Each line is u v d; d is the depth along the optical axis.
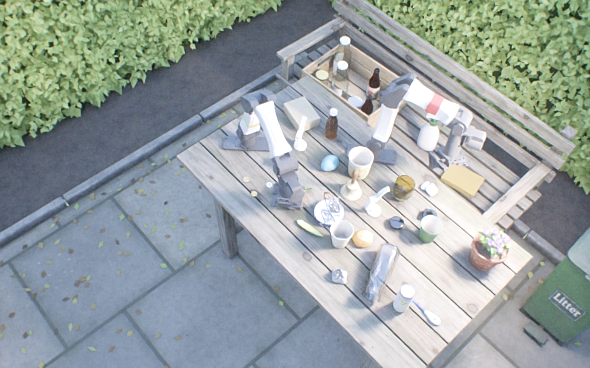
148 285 2.687
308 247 2.012
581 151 2.935
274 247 2.007
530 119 2.316
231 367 2.480
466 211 2.127
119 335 2.540
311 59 2.998
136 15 3.027
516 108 2.340
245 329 2.583
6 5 2.463
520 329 2.634
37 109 2.964
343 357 2.527
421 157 2.641
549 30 2.678
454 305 1.906
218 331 2.572
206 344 2.535
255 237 2.029
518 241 2.911
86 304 2.617
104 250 2.783
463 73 2.460
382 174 2.210
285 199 1.967
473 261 1.964
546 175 2.422
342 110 2.396
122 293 2.657
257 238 2.025
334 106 2.407
